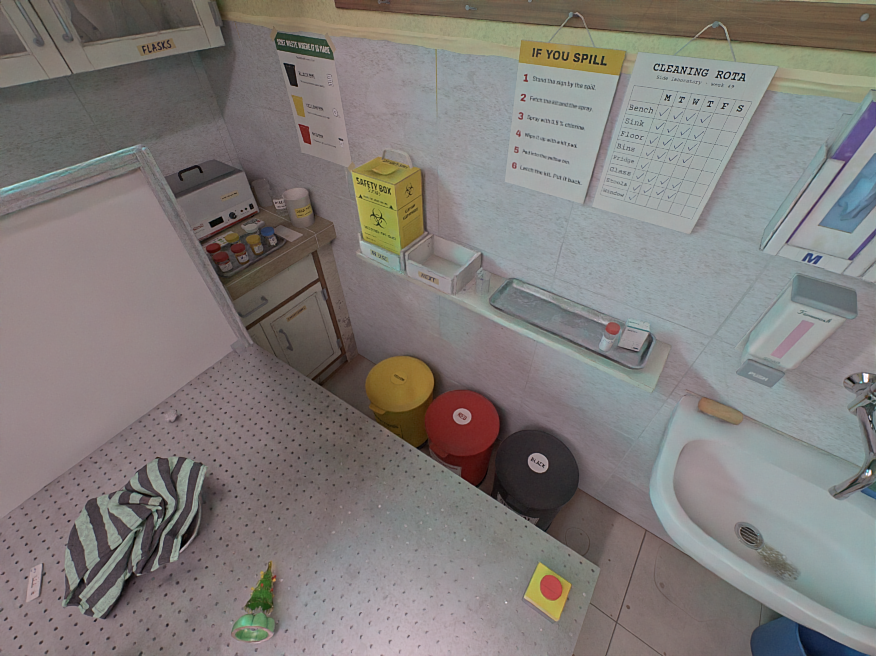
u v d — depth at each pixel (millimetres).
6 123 1140
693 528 801
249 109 1469
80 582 786
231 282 1318
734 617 1346
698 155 710
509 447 1375
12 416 834
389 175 1069
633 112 730
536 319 1057
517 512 1341
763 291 791
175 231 957
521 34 784
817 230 622
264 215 1628
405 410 1510
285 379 1163
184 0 1220
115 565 761
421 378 1594
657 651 1287
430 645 720
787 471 885
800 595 718
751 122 650
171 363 1091
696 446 962
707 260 819
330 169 1392
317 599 773
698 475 1006
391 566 812
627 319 1022
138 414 1069
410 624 743
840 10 527
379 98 1078
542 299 1114
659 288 919
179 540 814
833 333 761
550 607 714
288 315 1661
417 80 975
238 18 1215
